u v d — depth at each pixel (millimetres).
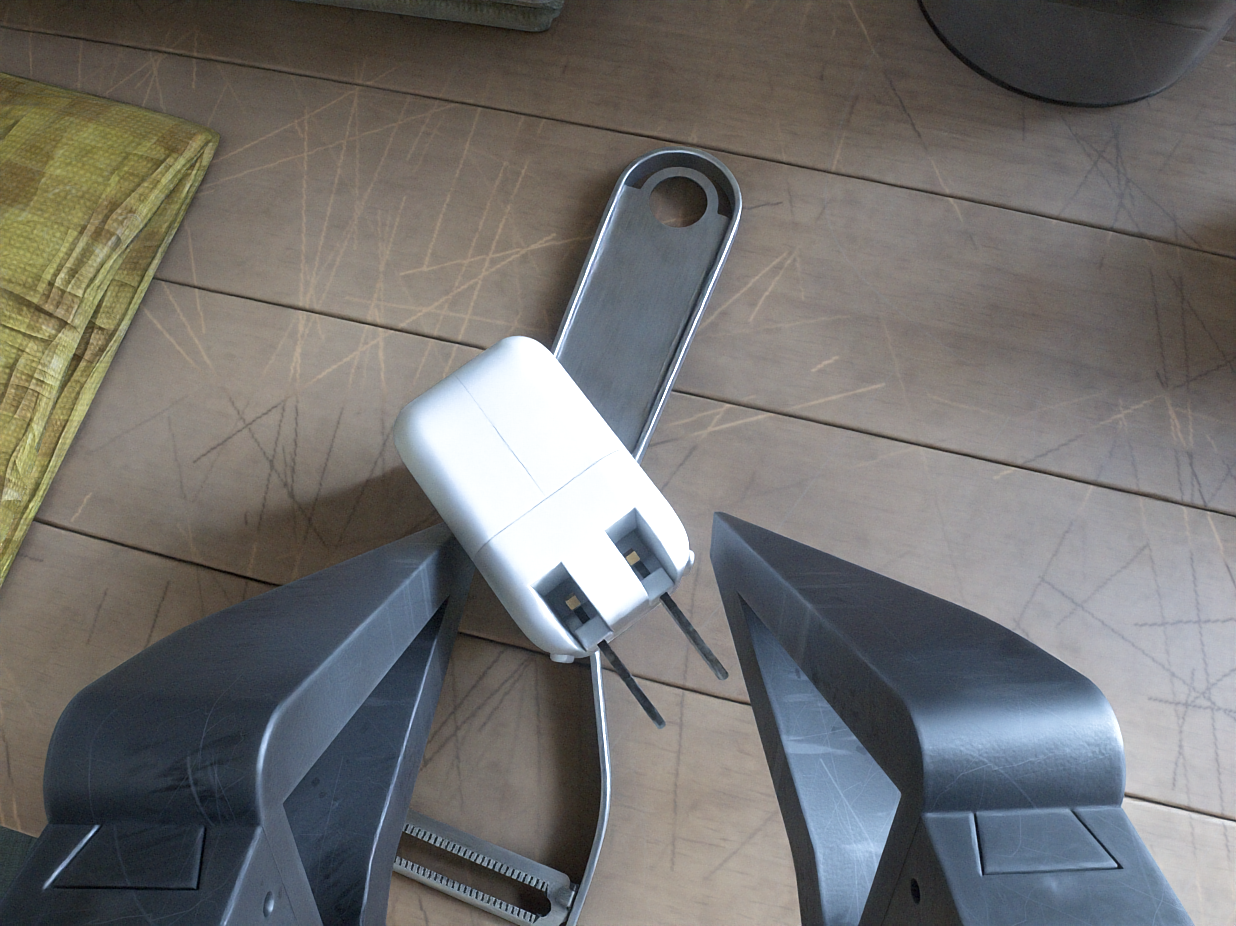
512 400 121
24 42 207
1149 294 179
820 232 186
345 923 96
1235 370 175
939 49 197
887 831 102
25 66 205
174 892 64
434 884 153
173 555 173
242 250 189
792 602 103
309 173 194
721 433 175
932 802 71
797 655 103
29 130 188
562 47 200
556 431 119
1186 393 174
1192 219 184
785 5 201
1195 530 167
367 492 174
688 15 201
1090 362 176
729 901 153
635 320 177
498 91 198
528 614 115
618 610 119
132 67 203
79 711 70
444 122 196
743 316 181
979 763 71
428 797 159
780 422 175
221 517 174
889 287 182
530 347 124
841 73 196
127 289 185
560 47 200
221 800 68
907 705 73
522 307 184
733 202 184
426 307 184
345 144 195
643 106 195
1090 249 183
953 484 171
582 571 115
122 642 168
